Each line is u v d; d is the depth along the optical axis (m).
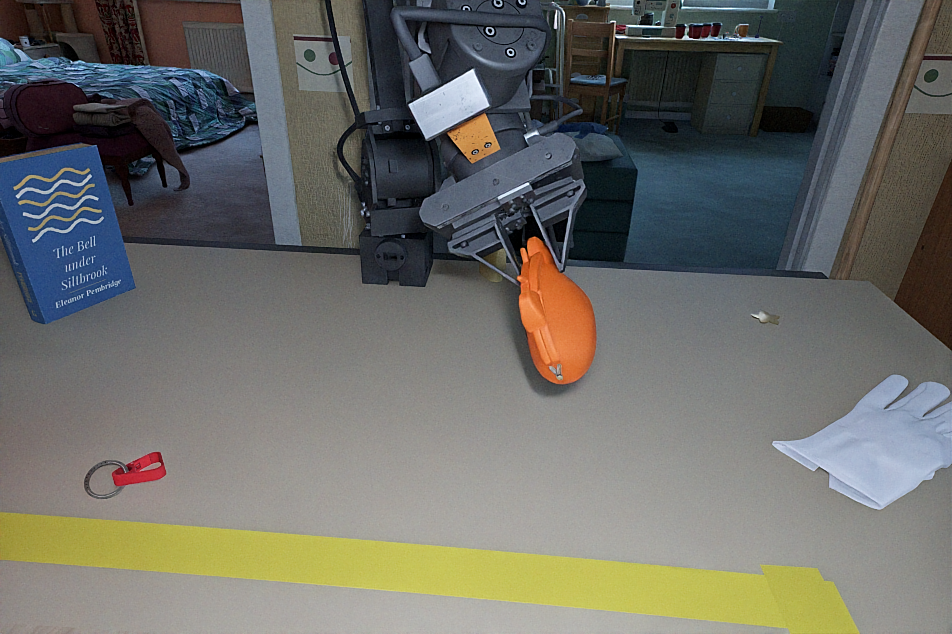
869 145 1.162
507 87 0.391
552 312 0.398
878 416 0.558
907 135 1.161
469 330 0.704
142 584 0.401
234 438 0.529
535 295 0.389
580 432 0.548
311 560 0.420
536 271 0.404
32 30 5.654
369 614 0.385
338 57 0.737
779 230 3.216
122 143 3.148
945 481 0.507
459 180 0.440
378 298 0.770
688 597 0.402
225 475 0.489
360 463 0.505
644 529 0.452
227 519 0.450
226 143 4.579
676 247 2.969
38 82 3.029
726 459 0.522
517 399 0.589
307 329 0.697
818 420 0.573
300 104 1.228
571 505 0.470
